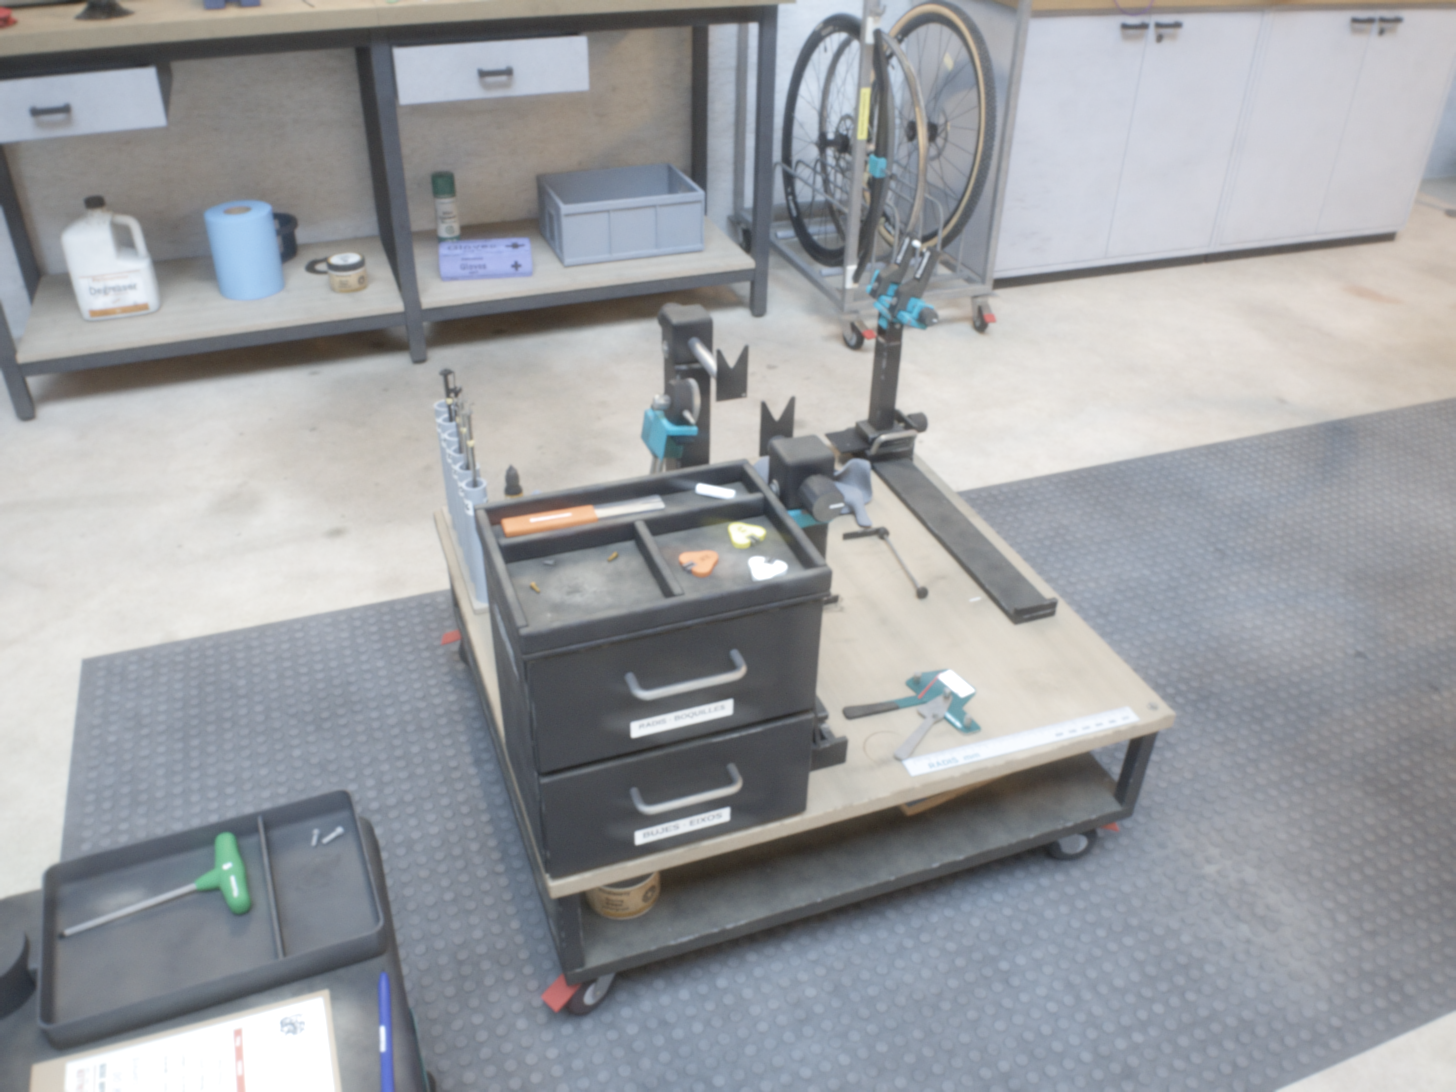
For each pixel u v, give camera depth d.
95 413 2.817
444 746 1.895
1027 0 2.820
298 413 2.829
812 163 3.771
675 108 3.519
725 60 3.492
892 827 1.602
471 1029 1.474
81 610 2.174
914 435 2.009
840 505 1.264
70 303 2.949
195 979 1.017
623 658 1.152
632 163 3.564
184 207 3.182
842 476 1.953
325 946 1.013
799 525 1.314
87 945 1.041
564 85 2.766
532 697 1.139
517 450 2.696
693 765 1.267
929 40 3.523
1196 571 2.337
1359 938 1.604
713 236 3.401
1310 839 1.756
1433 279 3.745
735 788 1.258
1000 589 1.740
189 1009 0.987
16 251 3.020
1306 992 1.530
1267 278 3.700
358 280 3.001
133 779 1.816
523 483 2.577
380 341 3.175
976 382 3.028
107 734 1.898
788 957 1.574
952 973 1.556
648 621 1.132
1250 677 2.068
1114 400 2.961
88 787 1.798
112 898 1.086
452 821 1.763
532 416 2.833
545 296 3.085
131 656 2.063
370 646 2.101
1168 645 2.140
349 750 1.881
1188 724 1.965
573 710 1.165
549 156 3.465
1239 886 1.679
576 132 3.454
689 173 3.645
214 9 2.514
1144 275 3.689
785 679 1.246
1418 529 2.484
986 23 3.229
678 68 3.456
